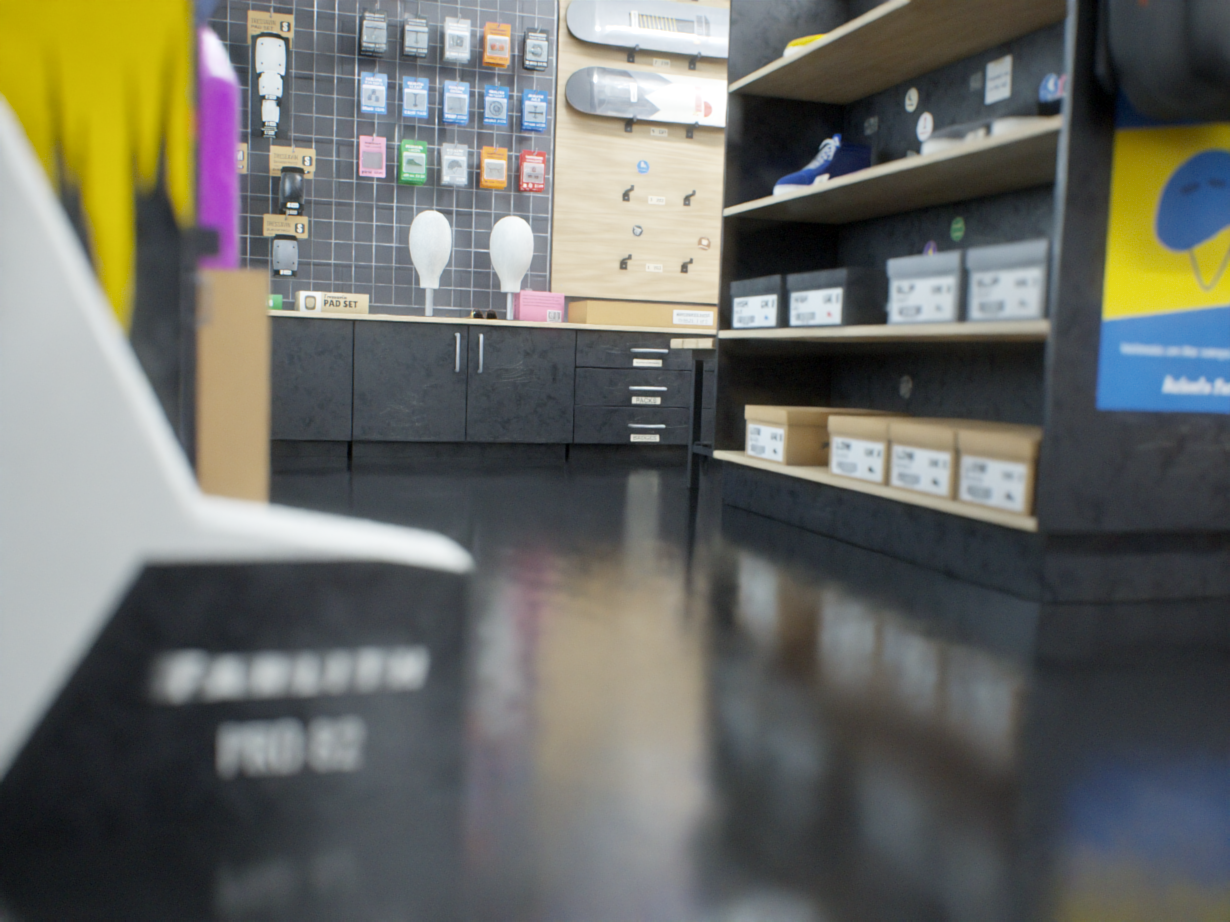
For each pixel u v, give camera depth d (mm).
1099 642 1706
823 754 1171
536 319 4573
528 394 4384
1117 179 1916
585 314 4422
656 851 926
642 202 4845
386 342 4211
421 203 4596
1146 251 1945
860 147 3029
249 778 960
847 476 2543
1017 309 2001
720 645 1608
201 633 938
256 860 884
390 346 4216
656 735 1212
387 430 4239
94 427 900
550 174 4707
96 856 882
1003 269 2038
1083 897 870
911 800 1054
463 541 2425
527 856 908
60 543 900
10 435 882
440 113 4588
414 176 4420
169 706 935
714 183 4932
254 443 1699
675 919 814
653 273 4886
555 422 4424
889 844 955
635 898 843
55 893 820
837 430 2576
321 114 4456
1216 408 2017
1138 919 838
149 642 926
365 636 980
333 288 4524
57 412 891
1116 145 1910
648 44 4724
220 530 936
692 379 3571
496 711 1275
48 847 894
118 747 926
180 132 1046
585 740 1189
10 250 872
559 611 1788
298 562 957
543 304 4586
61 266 883
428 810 993
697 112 4811
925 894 866
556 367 4407
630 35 4701
